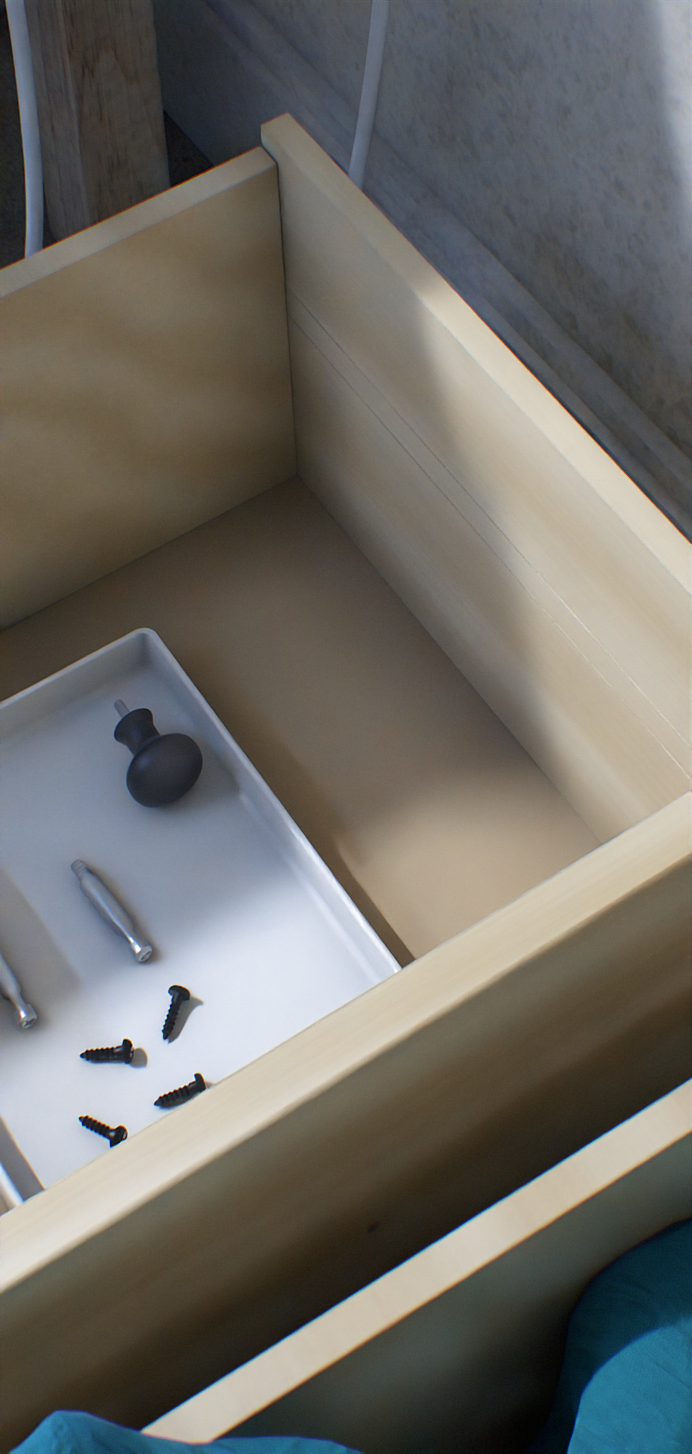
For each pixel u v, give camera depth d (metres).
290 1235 0.639
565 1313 0.656
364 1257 0.680
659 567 0.715
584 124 0.856
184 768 0.844
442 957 0.612
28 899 0.840
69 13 0.969
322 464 0.926
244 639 0.908
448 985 0.607
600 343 0.919
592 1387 0.619
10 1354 0.588
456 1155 0.669
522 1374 0.672
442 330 0.774
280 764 0.874
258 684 0.895
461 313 0.775
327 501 0.940
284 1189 0.617
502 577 0.822
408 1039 0.600
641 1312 0.630
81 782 0.868
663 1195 0.633
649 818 0.635
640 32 0.798
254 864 0.846
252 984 0.818
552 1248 0.611
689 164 0.809
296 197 0.831
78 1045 0.806
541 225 0.917
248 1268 0.637
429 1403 0.642
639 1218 0.635
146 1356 0.637
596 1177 0.603
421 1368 0.618
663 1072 0.719
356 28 0.976
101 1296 0.596
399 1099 0.621
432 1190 0.676
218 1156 0.583
